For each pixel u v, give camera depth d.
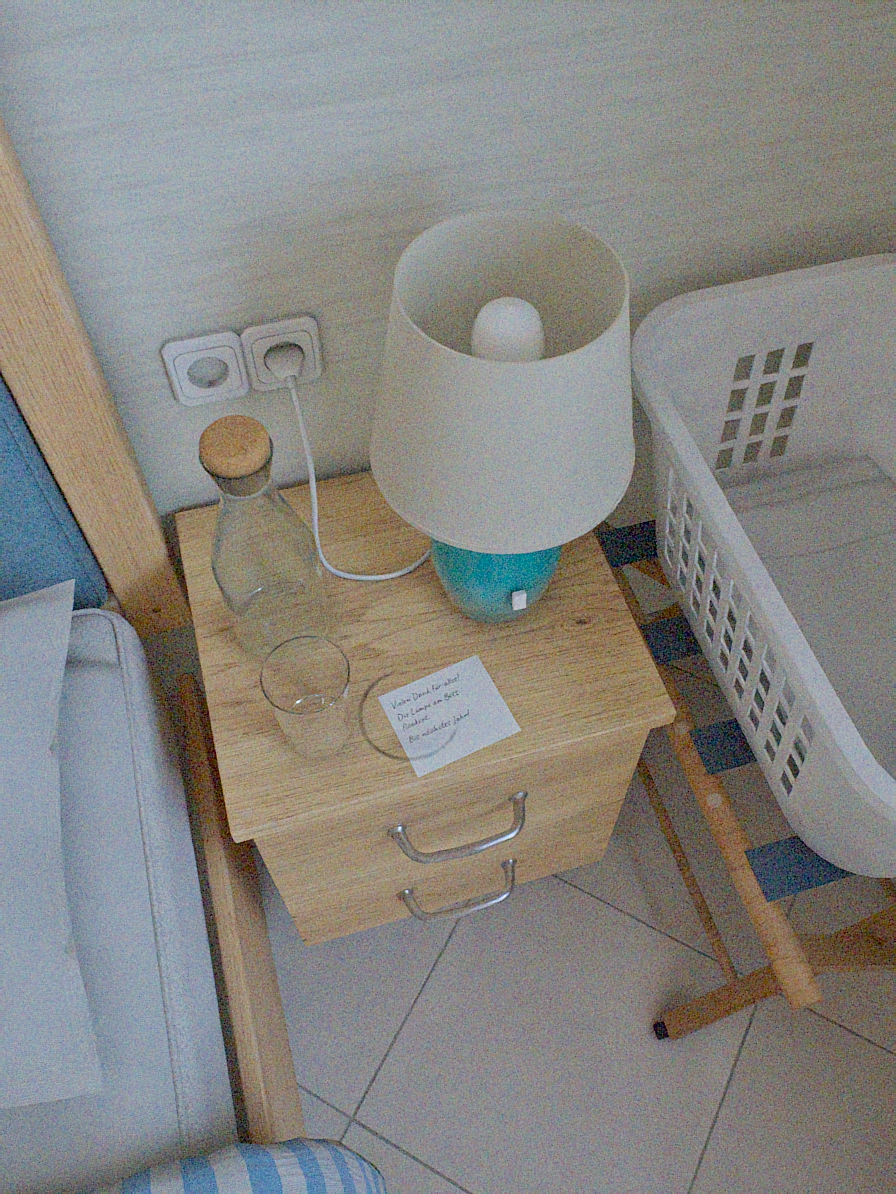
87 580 1.044
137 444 0.990
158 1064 0.784
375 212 0.854
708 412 1.082
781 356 1.166
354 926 1.234
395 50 0.746
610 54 0.798
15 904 0.757
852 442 1.154
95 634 1.006
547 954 1.380
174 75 0.715
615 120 0.848
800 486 1.083
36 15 0.659
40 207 0.766
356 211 0.847
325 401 1.016
